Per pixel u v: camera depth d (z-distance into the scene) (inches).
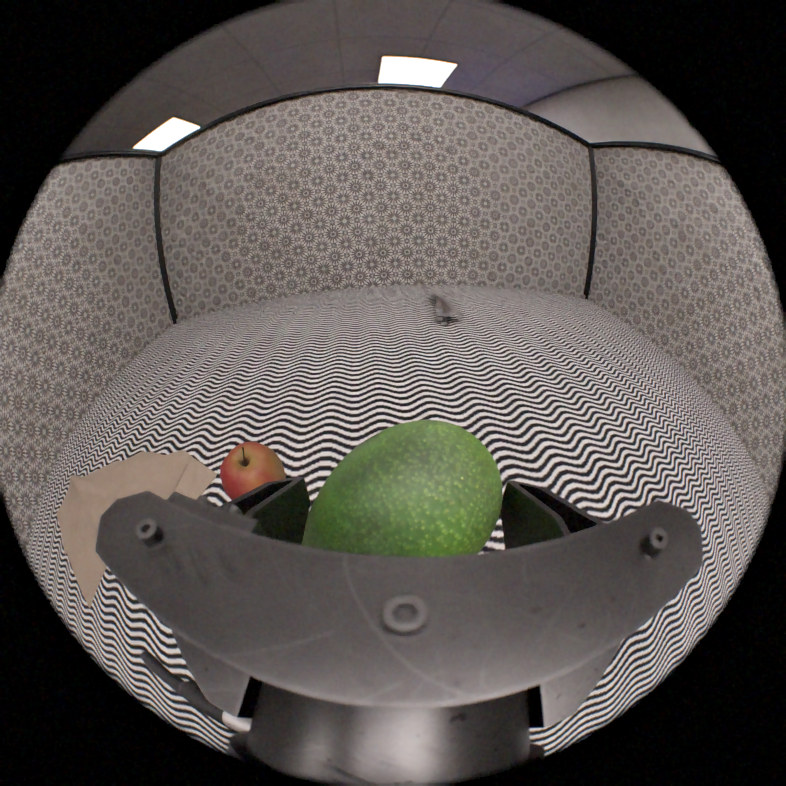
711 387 10.15
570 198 24.49
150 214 17.99
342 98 15.65
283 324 23.21
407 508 2.79
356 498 3.05
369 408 12.79
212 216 23.15
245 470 7.01
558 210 26.13
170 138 30.36
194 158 16.20
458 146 21.34
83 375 11.70
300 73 26.66
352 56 21.61
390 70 31.39
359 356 17.15
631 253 20.84
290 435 11.32
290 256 29.03
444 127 19.47
